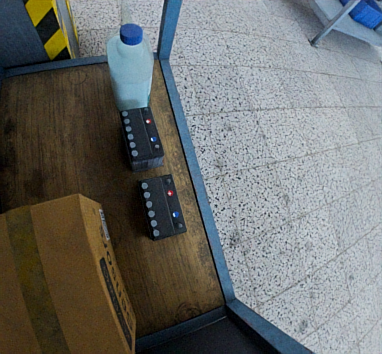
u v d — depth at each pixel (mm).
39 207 291
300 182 946
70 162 503
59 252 285
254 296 741
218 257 560
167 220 443
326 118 1145
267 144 938
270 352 321
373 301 932
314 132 1071
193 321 494
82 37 795
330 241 922
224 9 1137
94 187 508
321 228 922
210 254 556
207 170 813
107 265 370
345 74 1402
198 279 529
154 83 637
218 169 828
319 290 836
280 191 895
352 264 937
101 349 264
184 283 515
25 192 449
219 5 1135
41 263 272
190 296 511
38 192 460
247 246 784
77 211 310
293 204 901
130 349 294
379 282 979
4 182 436
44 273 270
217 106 906
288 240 847
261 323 391
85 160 517
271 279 779
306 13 1504
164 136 602
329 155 1066
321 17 1203
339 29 1201
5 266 252
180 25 981
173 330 474
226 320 501
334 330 809
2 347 217
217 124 881
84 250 298
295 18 1400
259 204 846
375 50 1879
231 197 815
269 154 927
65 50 549
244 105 956
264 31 1194
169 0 449
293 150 982
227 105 925
